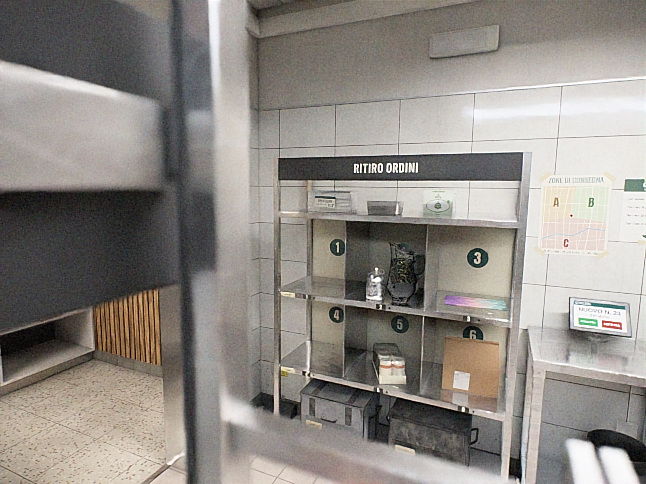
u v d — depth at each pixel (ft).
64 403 9.702
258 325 9.395
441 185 7.402
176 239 1.142
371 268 8.085
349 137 8.044
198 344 1.020
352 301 6.795
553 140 6.586
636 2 5.963
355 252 7.306
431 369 7.458
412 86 7.438
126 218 0.987
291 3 8.267
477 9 6.853
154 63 1.035
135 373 11.293
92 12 0.876
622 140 6.203
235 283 1.026
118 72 0.943
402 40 7.424
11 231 0.759
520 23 6.611
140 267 1.035
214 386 1.012
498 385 6.453
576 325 6.283
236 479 1.084
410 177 6.163
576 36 6.314
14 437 8.376
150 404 9.696
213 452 1.039
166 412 7.461
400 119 7.585
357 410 7.177
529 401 6.985
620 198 6.293
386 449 0.925
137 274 1.027
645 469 5.558
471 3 6.881
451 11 7.025
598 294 6.555
